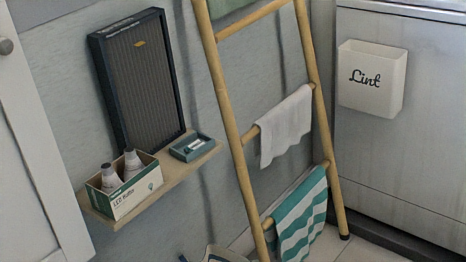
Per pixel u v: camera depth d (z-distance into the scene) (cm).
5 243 79.0
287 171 195.6
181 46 128.6
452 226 167.5
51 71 101.1
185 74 132.9
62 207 84.9
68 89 105.5
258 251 148.2
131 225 133.5
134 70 112.2
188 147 122.8
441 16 134.8
